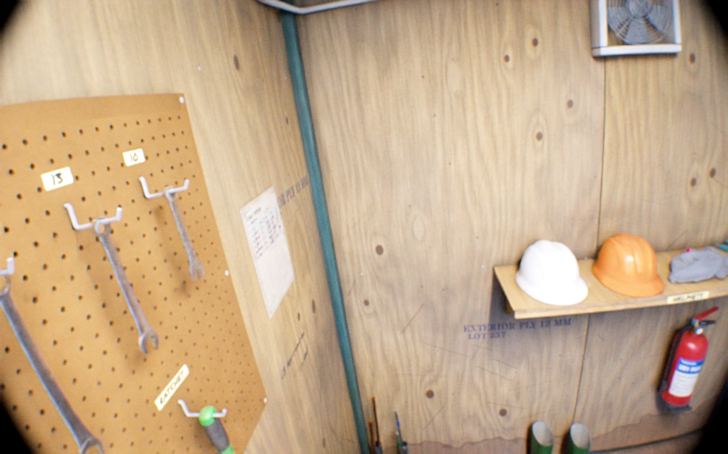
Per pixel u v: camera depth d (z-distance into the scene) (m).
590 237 1.318
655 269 1.092
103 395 0.379
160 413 0.466
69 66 0.387
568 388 1.556
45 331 0.319
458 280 1.447
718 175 1.170
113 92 0.460
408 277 1.472
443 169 1.309
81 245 0.378
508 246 1.373
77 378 0.348
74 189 0.373
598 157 1.221
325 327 1.374
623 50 1.036
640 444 1.642
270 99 1.026
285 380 0.955
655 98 1.127
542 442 1.597
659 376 1.479
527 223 1.334
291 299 1.055
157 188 0.514
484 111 1.225
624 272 1.102
